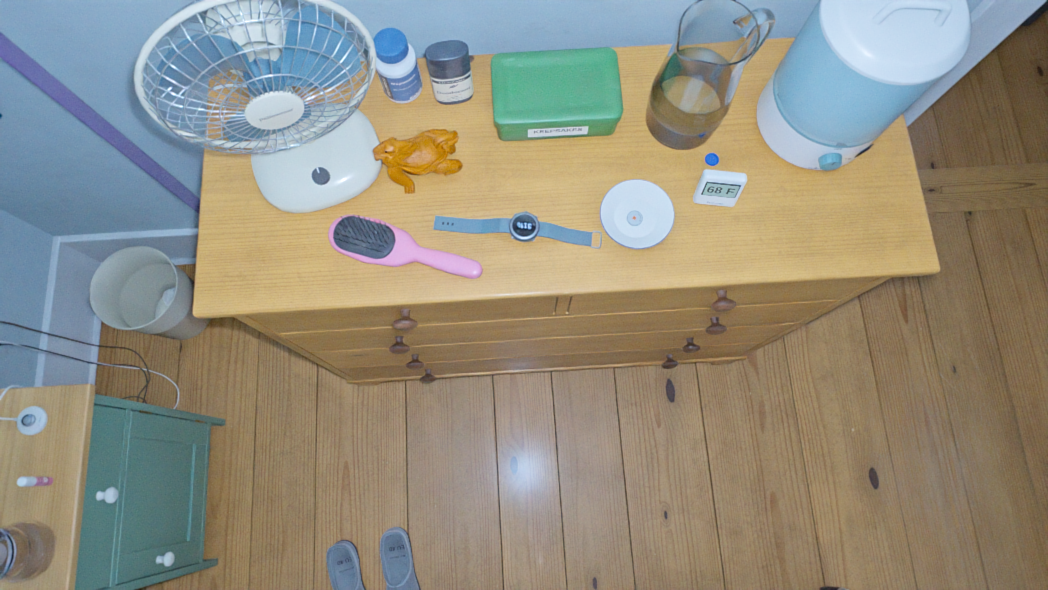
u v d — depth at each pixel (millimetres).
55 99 1073
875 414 1827
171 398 1841
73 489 1182
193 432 1642
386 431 1817
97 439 1266
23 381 1628
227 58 679
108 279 1705
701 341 1495
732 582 1716
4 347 1574
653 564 1728
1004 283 1923
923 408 1831
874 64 762
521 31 1072
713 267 962
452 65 934
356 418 1826
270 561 1731
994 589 1711
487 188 995
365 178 973
